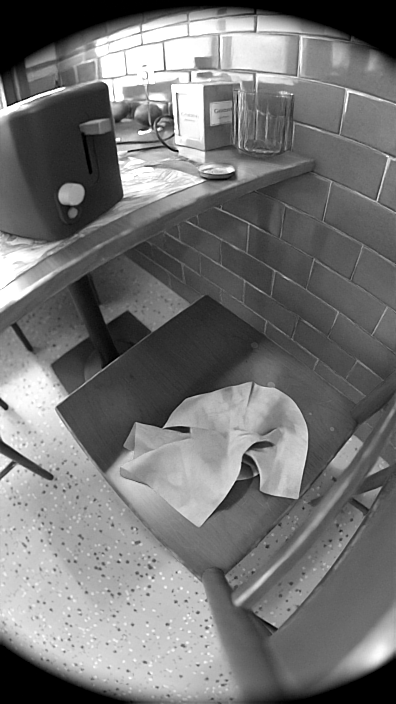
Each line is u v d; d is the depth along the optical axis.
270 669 0.076
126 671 0.521
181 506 0.428
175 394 0.542
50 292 0.308
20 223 0.314
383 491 0.428
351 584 0.102
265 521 0.416
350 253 0.586
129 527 0.806
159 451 0.449
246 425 0.489
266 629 0.360
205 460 0.439
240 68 0.435
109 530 0.798
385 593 0.072
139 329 1.211
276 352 0.588
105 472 0.462
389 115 0.323
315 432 0.495
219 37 0.392
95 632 0.597
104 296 1.344
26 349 1.186
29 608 0.612
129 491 0.445
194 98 0.421
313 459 0.468
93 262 0.328
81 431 0.502
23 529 0.773
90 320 0.863
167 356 0.587
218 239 0.894
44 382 1.093
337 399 0.528
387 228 0.480
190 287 1.203
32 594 0.645
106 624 0.618
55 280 0.304
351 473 0.245
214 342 0.604
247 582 0.219
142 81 0.518
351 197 0.498
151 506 0.432
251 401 0.515
